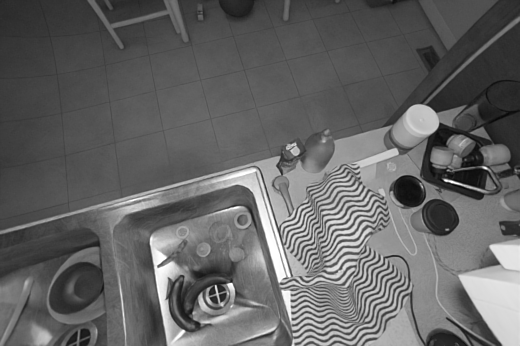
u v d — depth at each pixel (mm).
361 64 1999
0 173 1692
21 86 1878
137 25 2068
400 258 705
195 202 789
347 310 593
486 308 247
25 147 1746
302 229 691
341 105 1889
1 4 2057
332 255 557
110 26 1816
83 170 1706
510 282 219
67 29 2036
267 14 2126
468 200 756
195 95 1889
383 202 629
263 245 823
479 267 695
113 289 666
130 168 1717
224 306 842
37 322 826
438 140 797
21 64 1929
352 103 1896
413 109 670
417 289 682
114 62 1960
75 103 1851
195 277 866
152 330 756
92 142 1766
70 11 2085
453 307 672
